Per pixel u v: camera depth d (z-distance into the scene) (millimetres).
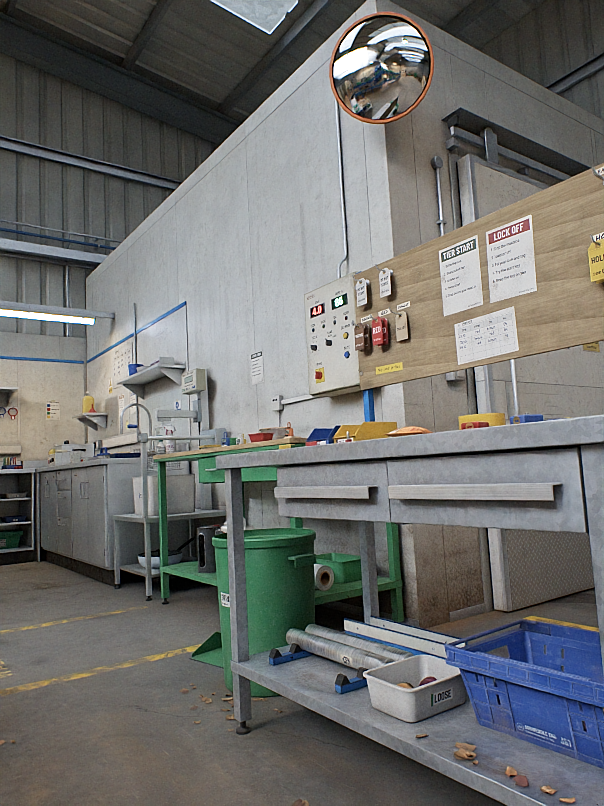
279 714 1858
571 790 987
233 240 4192
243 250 4076
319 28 6940
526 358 3252
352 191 3156
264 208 3866
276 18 6863
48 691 2171
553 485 951
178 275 4937
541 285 1601
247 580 2034
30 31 6936
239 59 7472
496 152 3326
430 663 1470
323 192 3360
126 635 2896
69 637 2914
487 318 1739
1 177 6738
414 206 3028
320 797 1375
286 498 1558
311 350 3169
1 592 4246
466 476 1090
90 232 7267
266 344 3817
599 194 1477
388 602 2884
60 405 6759
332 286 3034
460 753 1125
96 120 7458
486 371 3046
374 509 1286
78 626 3127
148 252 5486
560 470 942
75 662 2504
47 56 7018
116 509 4294
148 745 1689
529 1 6490
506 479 1021
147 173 7714
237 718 1740
